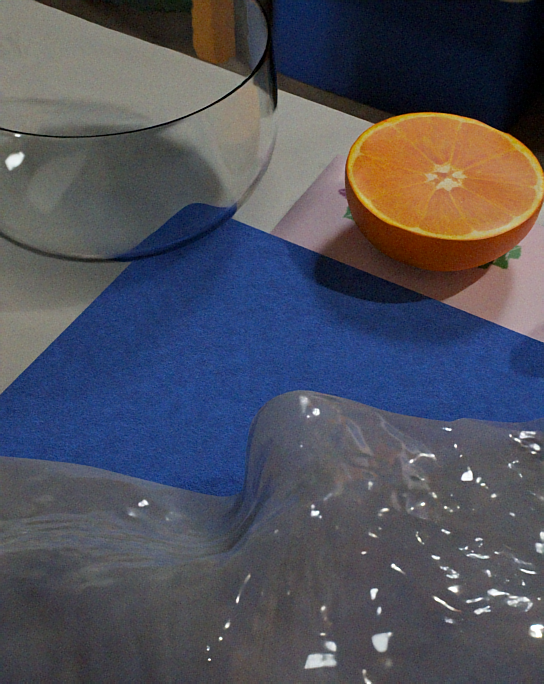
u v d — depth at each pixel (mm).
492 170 476
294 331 454
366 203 460
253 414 427
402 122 493
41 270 477
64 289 470
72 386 433
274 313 460
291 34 1815
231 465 412
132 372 438
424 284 479
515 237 460
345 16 1750
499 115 1741
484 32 1657
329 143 537
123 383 434
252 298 465
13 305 464
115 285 467
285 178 520
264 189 514
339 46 1786
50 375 436
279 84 1857
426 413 430
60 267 478
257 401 431
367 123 547
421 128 491
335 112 552
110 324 454
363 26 1745
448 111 1763
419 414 429
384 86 1791
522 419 430
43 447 414
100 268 479
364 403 432
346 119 549
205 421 424
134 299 463
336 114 551
